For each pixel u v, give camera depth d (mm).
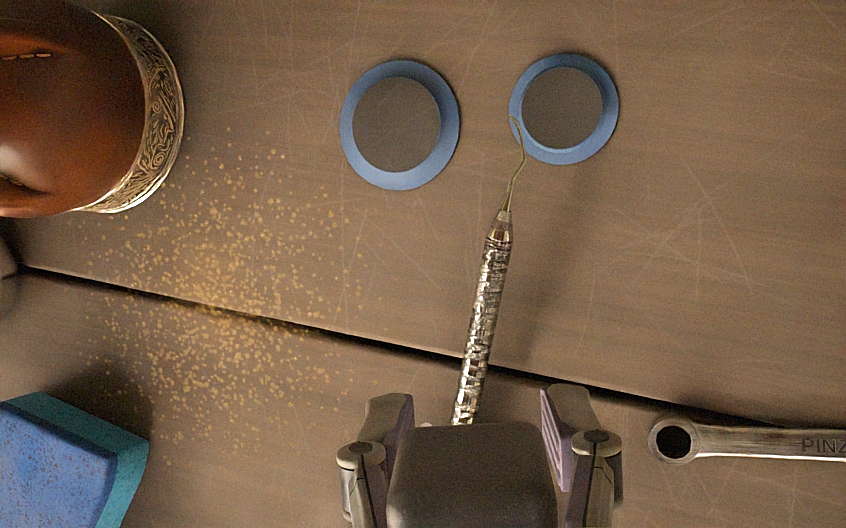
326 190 305
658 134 263
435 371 295
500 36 278
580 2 269
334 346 308
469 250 287
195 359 330
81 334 349
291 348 315
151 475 342
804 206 250
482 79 282
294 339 314
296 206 310
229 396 326
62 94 265
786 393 255
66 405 350
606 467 178
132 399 342
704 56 257
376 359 303
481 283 267
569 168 274
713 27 255
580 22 269
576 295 276
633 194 267
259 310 319
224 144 319
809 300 251
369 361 304
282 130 310
